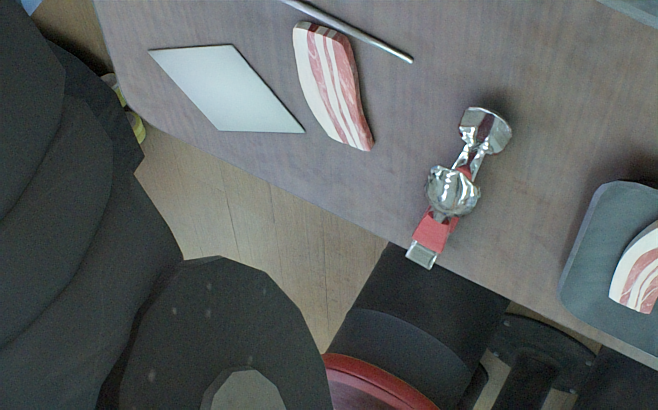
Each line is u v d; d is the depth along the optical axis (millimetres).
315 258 3157
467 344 2430
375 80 756
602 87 635
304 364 66
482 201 819
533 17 616
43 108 52
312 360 67
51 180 52
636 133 654
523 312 2758
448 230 784
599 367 2435
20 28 53
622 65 610
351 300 3289
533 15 614
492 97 702
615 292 797
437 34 676
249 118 895
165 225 62
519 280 895
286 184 970
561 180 740
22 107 51
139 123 2928
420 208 879
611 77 624
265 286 64
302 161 916
